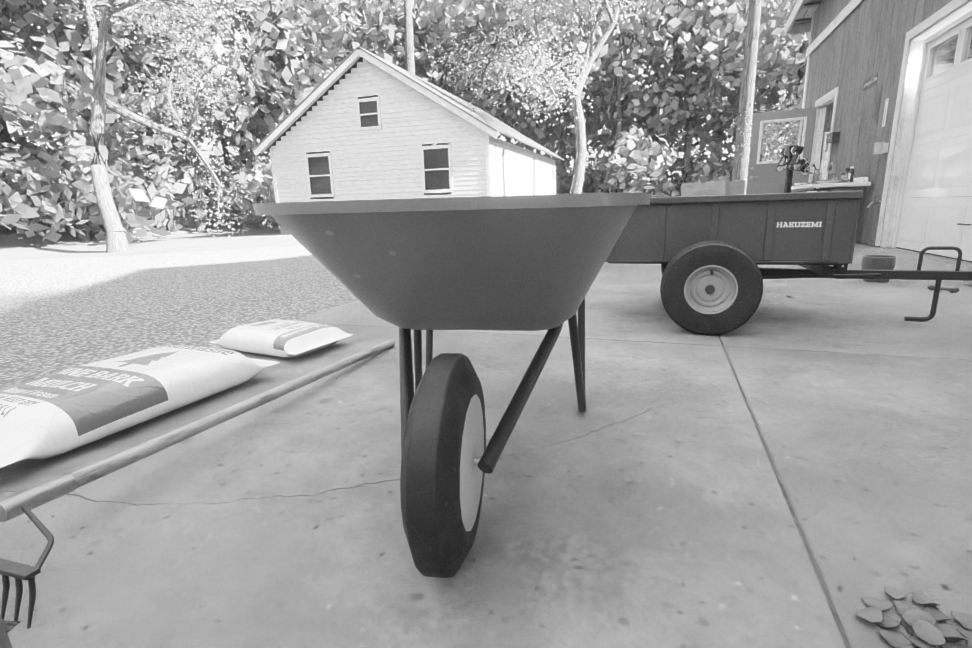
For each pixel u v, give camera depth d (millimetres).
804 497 984
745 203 2165
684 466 1112
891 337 2089
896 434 1234
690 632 682
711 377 1670
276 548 876
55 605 760
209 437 1320
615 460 1146
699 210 2227
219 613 736
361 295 904
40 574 827
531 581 783
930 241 4986
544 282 806
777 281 3600
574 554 841
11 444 1141
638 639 674
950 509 935
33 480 1126
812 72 8933
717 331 2160
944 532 871
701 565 808
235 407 1313
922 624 658
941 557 811
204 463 1182
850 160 6868
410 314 931
